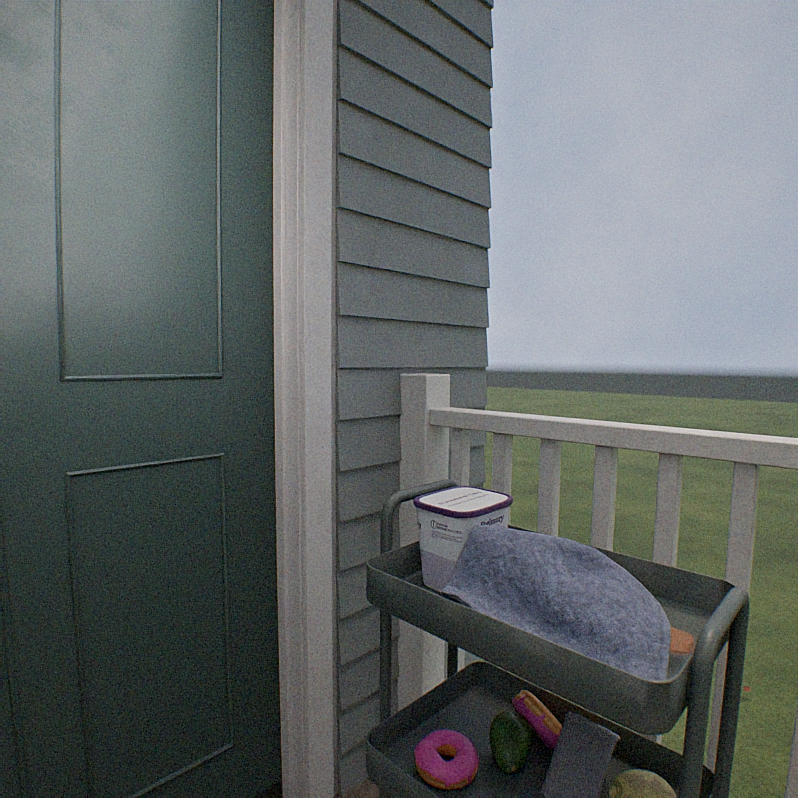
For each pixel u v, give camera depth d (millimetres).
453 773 753
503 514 812
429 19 1262
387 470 1262
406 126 1221
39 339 801
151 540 947
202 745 1042
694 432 837
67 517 845
